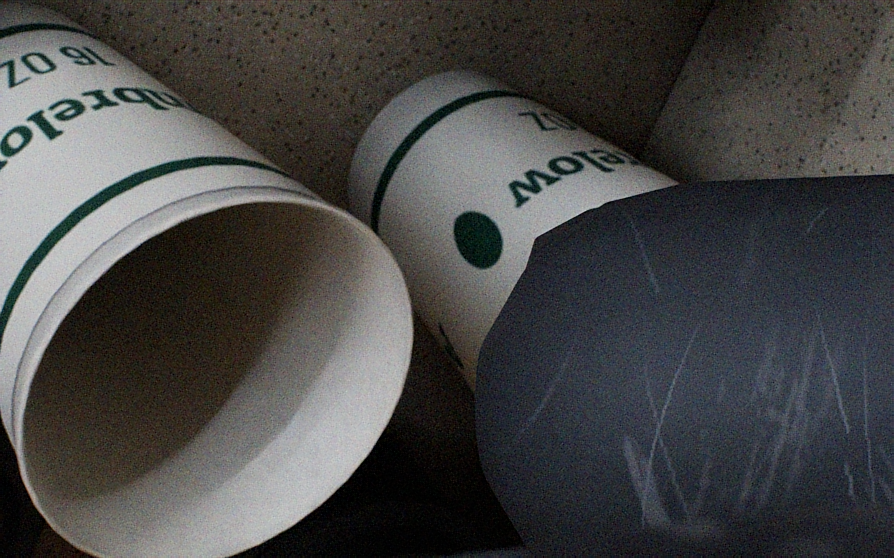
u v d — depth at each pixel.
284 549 0.634
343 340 0.521
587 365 0.087
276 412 0.530
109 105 0.505
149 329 0.558
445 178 0.607
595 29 0.668
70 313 0.564
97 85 0.516
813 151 0.645
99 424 0.532
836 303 0.085
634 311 0.087
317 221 0.512
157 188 0.468
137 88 0.518
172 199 0.463
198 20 0.597
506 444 0.090
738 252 0.087
